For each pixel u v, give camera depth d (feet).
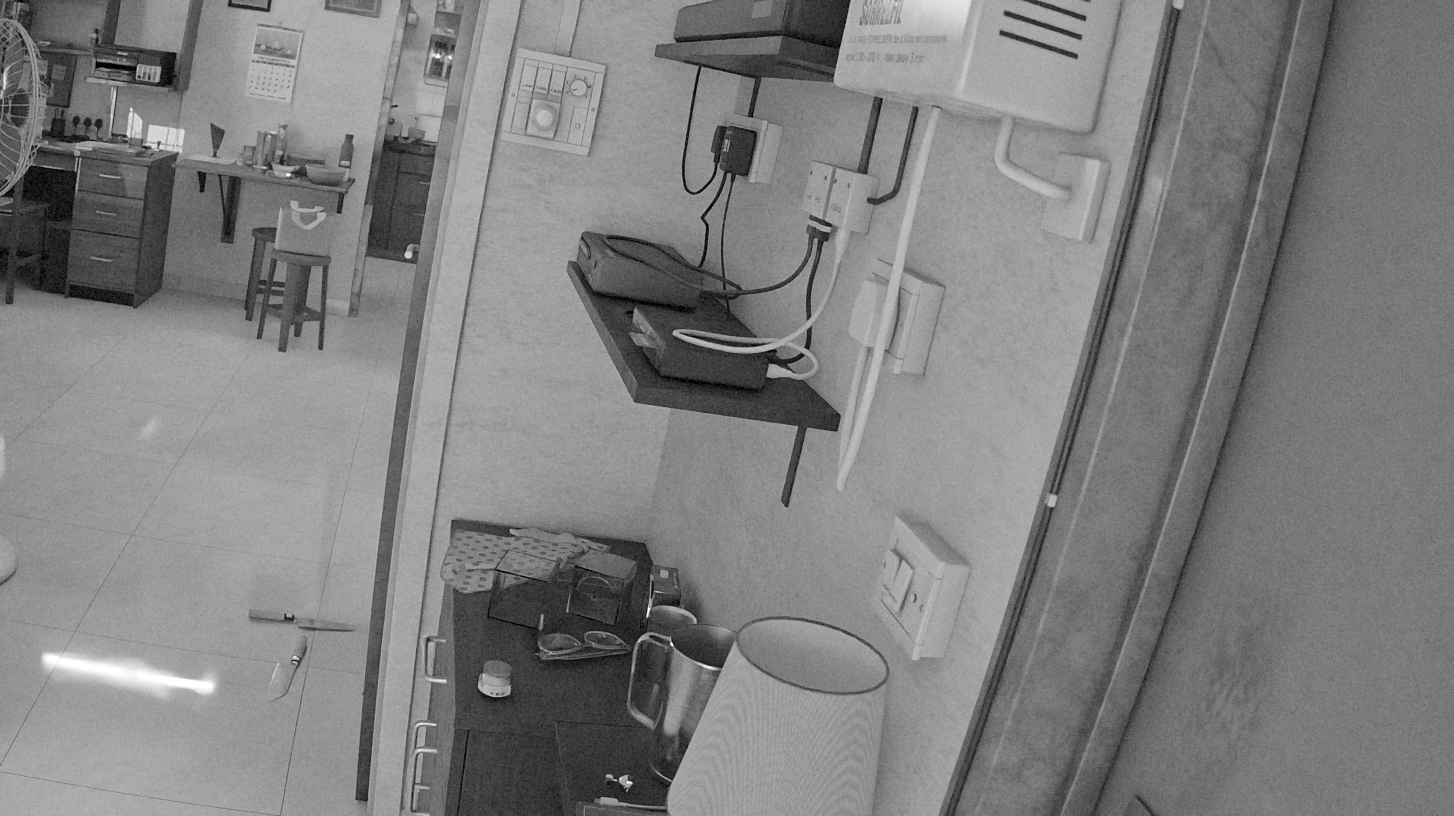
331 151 18.836
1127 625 2.549
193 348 15.726
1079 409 2.482
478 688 4.472
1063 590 2.502
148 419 12.608
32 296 16.269
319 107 18.571
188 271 18.730
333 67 18.443
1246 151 2.312
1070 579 2.499
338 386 15.636
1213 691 2.365
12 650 7.379
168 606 8.729
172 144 18.056
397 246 25.483
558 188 5.812
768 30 3.782
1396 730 1.843
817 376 4.158
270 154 17.879
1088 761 2.626
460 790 4.426
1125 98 2.472
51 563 8.777
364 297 21.391
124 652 7.874
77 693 7.173
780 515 4.326
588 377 6.134
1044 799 2.677
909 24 2.755
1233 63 2.246
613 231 5.947
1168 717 2.497
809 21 3.605
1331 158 2.226
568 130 5.647
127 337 15.457
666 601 5.081
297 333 17.581
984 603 2.778
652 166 5.902
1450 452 1.834
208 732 7.266
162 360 14.847
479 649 4.786
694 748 2.918
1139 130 2.395
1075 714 2.620
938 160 3.409
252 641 8.607
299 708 7.897
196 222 18.539
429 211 6.127
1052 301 2.677
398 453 6.457
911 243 3.521
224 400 13.922
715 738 2.833
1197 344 2.412
